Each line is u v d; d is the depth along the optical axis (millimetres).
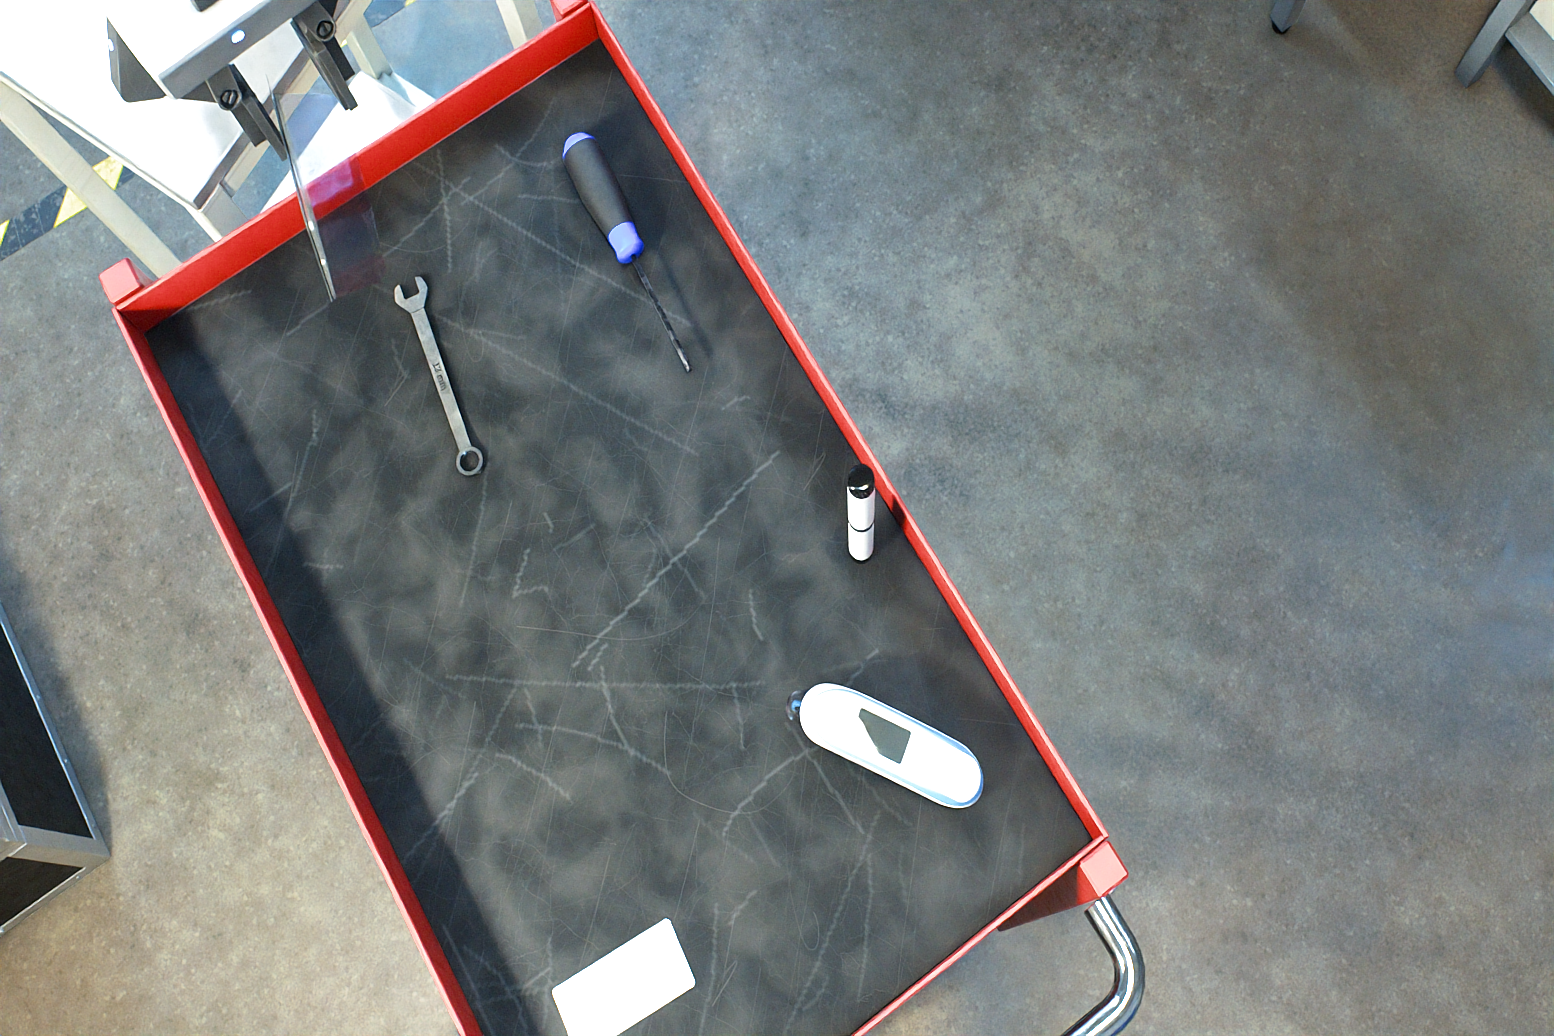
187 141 1165
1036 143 2059
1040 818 998
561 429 1076
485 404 1081
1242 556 1895
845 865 990
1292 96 2076
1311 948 1762
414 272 1111
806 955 974
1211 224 2023
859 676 1025
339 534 1055
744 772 1007
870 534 987
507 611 1039
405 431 1076
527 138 1141
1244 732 1833
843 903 983
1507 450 1932
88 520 1916
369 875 1791
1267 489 1919
